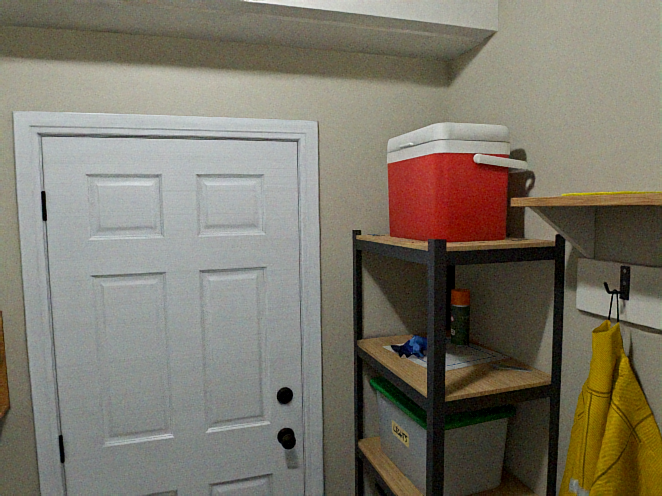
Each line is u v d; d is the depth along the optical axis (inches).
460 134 51.99
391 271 72.57
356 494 72.00
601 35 46.03
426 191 54.37
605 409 42.96
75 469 61.04
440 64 72.48
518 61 57.76
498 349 63.88
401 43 64.71
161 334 63.47
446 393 49.73
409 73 71.04
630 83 43.27
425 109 72.27
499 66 61.27
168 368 63.94
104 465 62.11
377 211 71.14
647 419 42.29
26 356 58.38
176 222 62.65
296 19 56.39
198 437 65.61
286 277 67.70
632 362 44.26
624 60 43.73
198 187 63.45
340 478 72.62
